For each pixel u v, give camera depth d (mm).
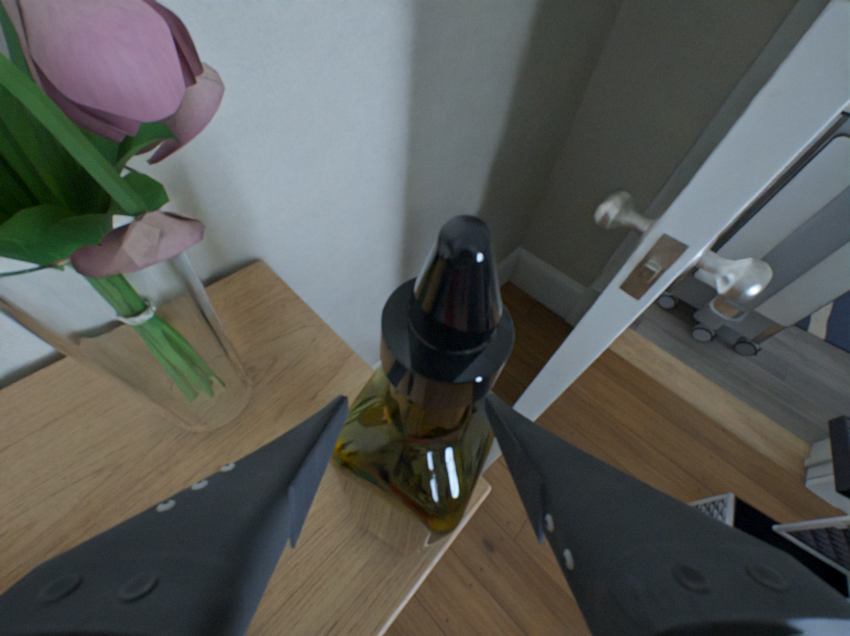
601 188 1159
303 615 270
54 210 158
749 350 1469
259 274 480
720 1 770
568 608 924
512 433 107
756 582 52
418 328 89
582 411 1278
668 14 837
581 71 943
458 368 86
